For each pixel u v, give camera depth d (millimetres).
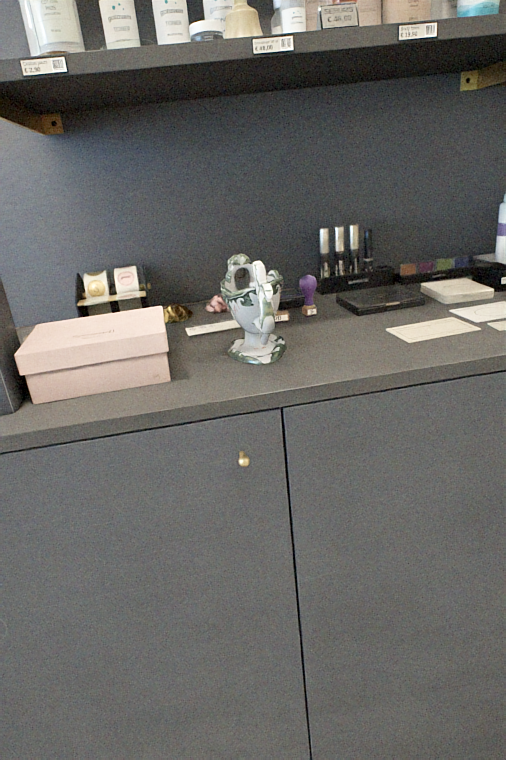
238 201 896
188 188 875
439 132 904
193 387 570
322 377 557
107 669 652
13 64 541
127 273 838
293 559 650
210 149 857
